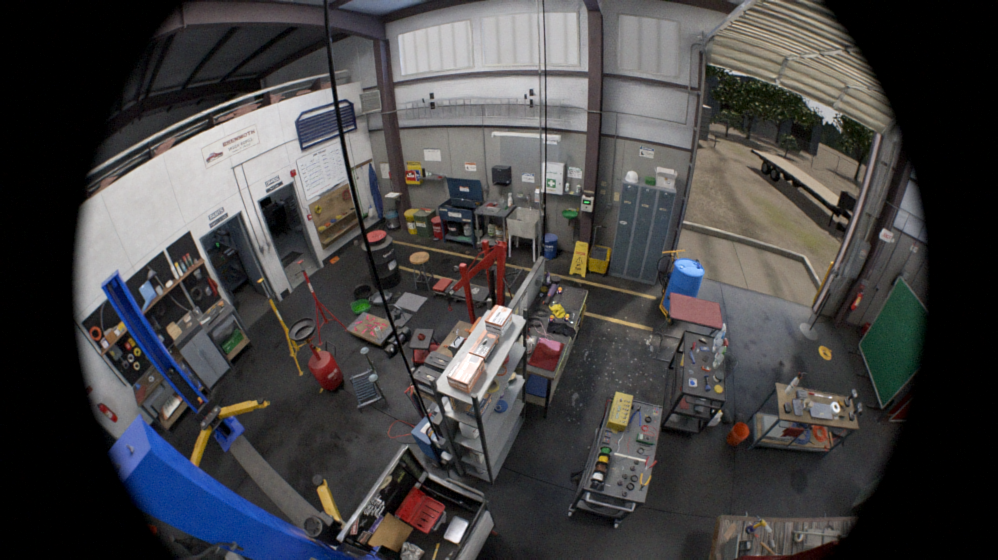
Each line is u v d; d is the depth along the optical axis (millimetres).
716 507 2396
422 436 2927
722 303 5077
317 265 6518
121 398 2240
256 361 4358
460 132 5956
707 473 2767
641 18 3498
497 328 2433
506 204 6440
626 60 4055
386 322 4909
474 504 2006
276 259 5393
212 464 2713
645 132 4646
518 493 2923
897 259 2807
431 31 4895
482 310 5287
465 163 6331
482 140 5883
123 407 2251
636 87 4264
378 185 7798
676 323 4786
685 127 4279
